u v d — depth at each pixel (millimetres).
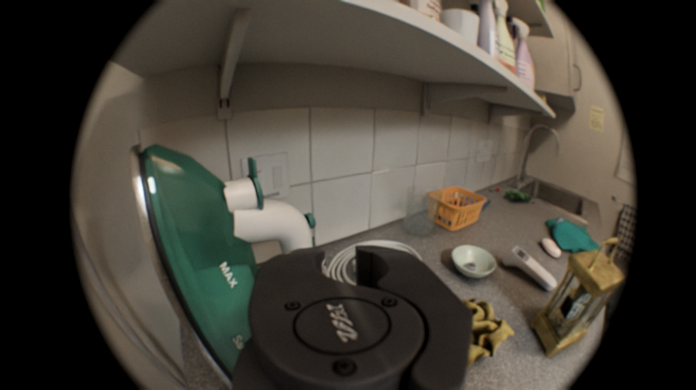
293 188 433
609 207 773
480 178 885
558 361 193
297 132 398
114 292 258
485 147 800
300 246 210
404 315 56
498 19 346
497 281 396
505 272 420
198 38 145
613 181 726
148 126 246
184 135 286
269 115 357
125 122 216
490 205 764
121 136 219
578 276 198
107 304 196
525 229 593
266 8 119
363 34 197
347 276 427
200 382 190
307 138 413
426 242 541
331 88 407
